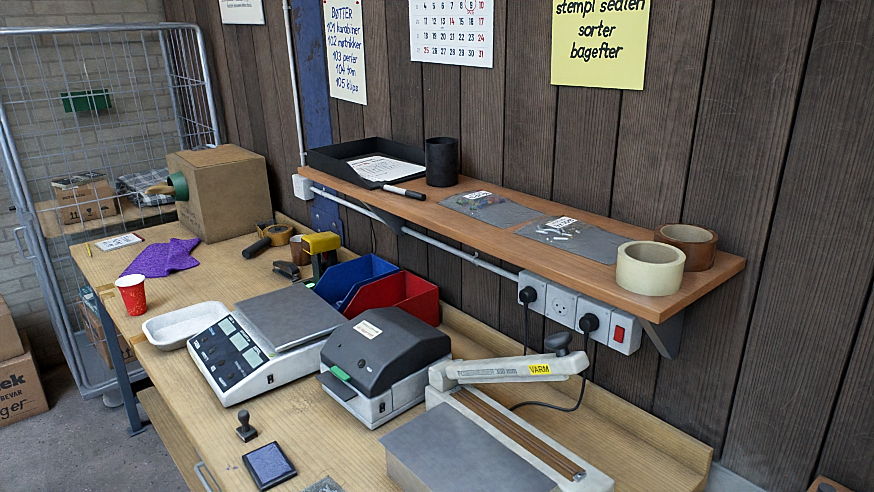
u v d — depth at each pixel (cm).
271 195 247.4
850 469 92.8
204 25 254.8
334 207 204.6
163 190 219.5
